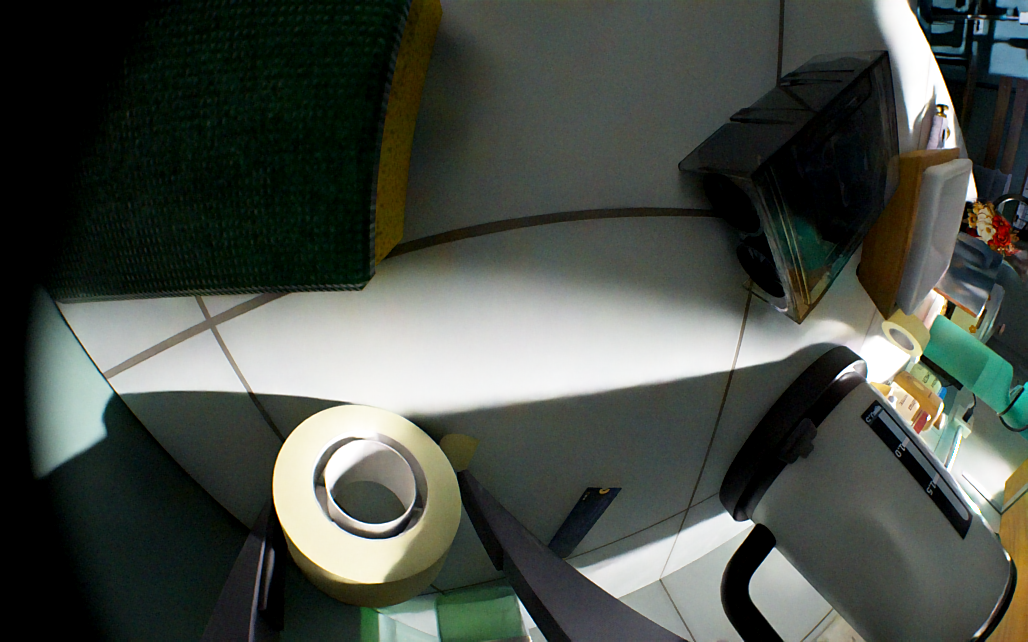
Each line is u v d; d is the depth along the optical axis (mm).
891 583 104
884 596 105
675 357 123
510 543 64
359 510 89
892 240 116
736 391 158
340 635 92
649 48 56
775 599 292
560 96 57
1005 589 56
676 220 90
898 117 104
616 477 151
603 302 95
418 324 71
